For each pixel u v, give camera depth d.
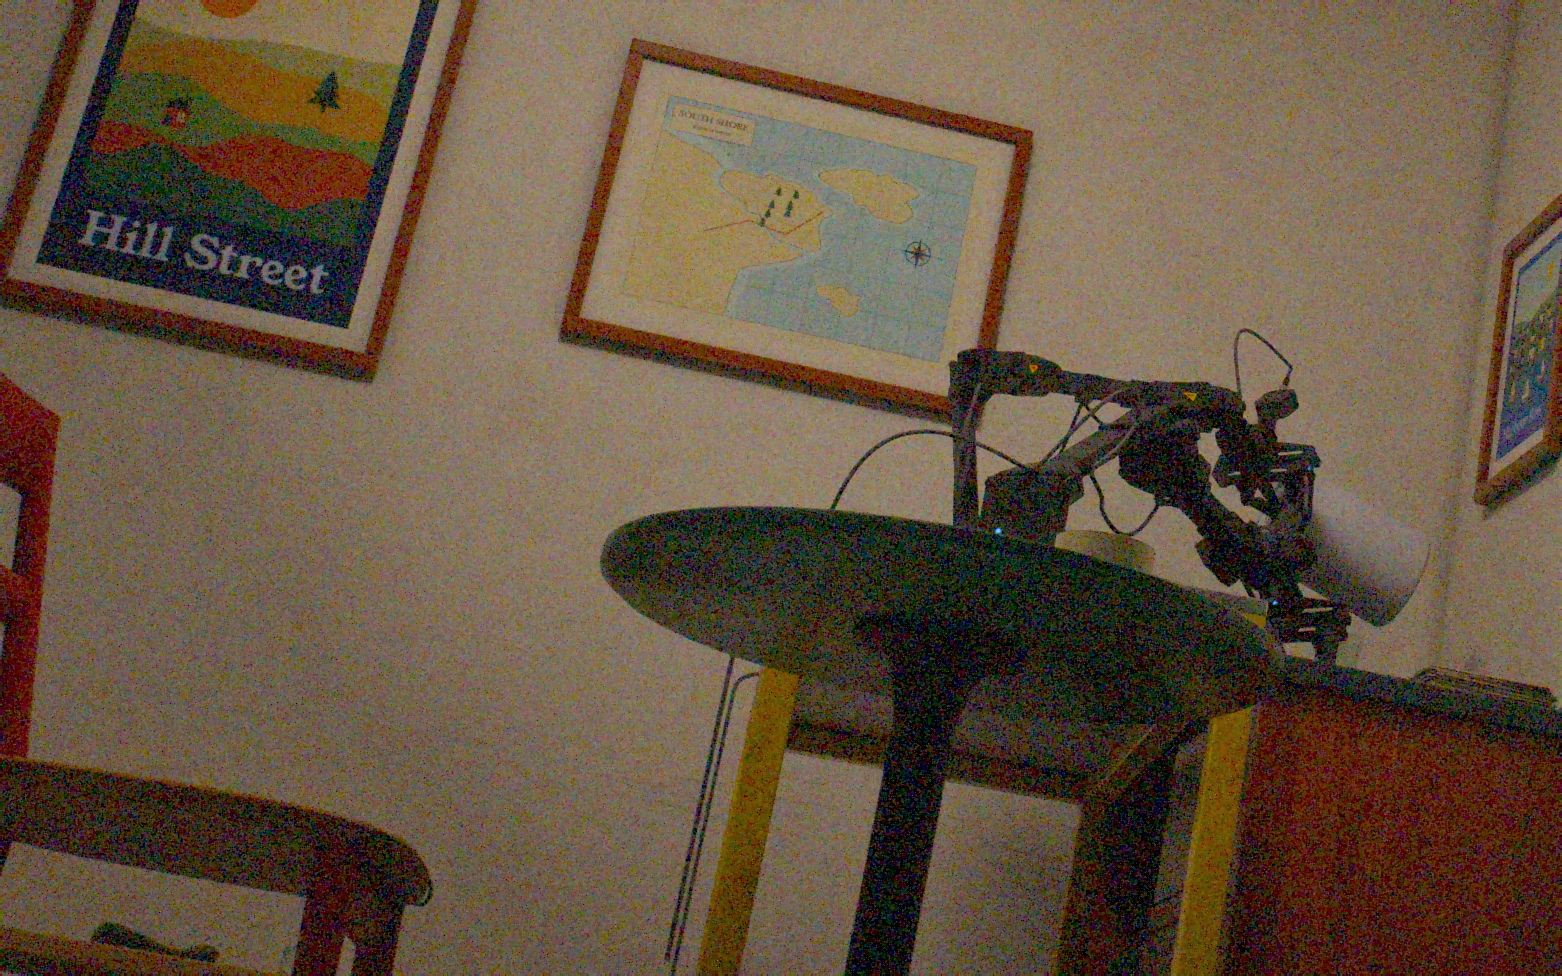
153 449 4.156
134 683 4.044
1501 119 4.859
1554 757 3.500
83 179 4.249
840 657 2.814
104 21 4.335
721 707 3.147
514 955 4.045
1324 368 4.632
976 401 3.880
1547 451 4.161
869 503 4.381
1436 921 3.398
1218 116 4.735
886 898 2.577
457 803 4.094
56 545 4.080
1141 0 4.772
